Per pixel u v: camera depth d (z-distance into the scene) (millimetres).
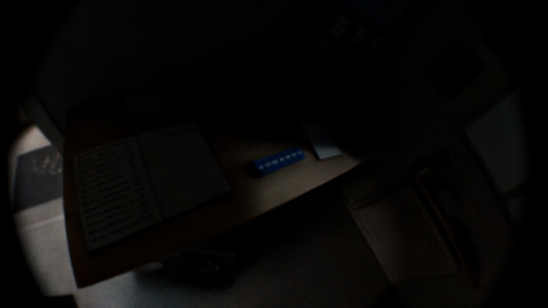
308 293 1219
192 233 416
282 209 1521
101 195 355
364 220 1537
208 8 424
